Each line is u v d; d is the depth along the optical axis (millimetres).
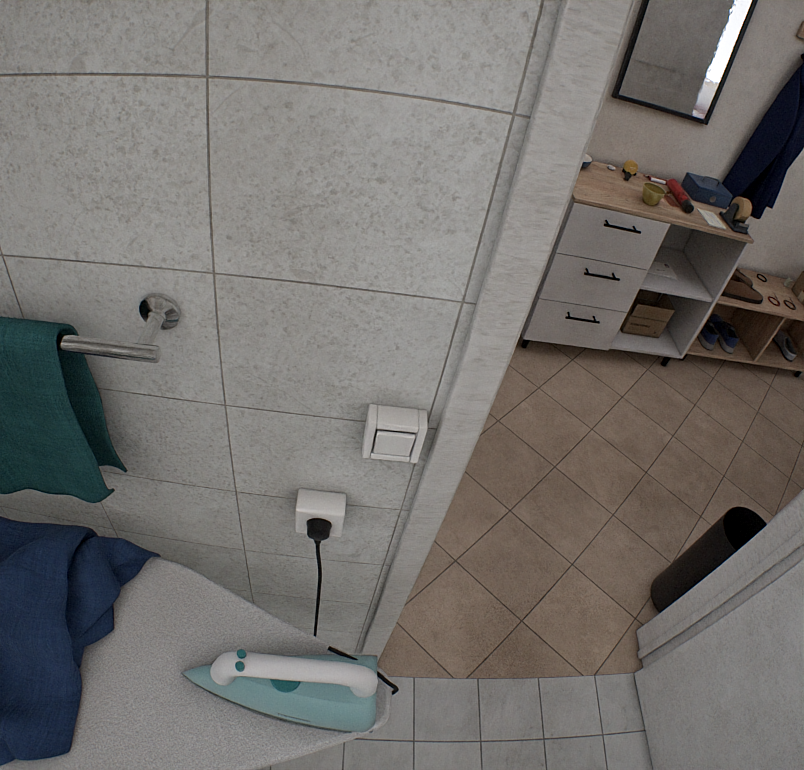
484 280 542
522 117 428
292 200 489
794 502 1127
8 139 435
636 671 1613
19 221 498
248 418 701
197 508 866
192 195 485
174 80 408
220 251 528
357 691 660
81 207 490
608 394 2552
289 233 514
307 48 393
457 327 589
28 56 383
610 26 359
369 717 662
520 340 2738
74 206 489
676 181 2302
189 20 374
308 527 792
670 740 1331
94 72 398
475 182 473
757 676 1075
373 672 665
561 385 2551
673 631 1493
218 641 764
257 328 596
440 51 393
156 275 548
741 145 2283
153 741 641
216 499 843
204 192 483
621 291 2371
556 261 2279
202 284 556
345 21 378
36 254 527
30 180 466
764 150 2175
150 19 371
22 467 668
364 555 956
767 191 2319
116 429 730
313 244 522
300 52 395
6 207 486
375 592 1074
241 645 766
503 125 434
